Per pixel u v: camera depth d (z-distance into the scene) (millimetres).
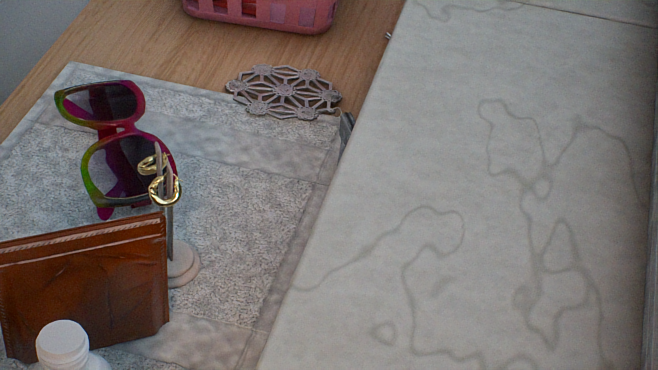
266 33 973
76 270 632
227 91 903
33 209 772
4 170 801
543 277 551
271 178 817
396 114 646
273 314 714
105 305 658
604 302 541
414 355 506
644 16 752
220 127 859
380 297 532
